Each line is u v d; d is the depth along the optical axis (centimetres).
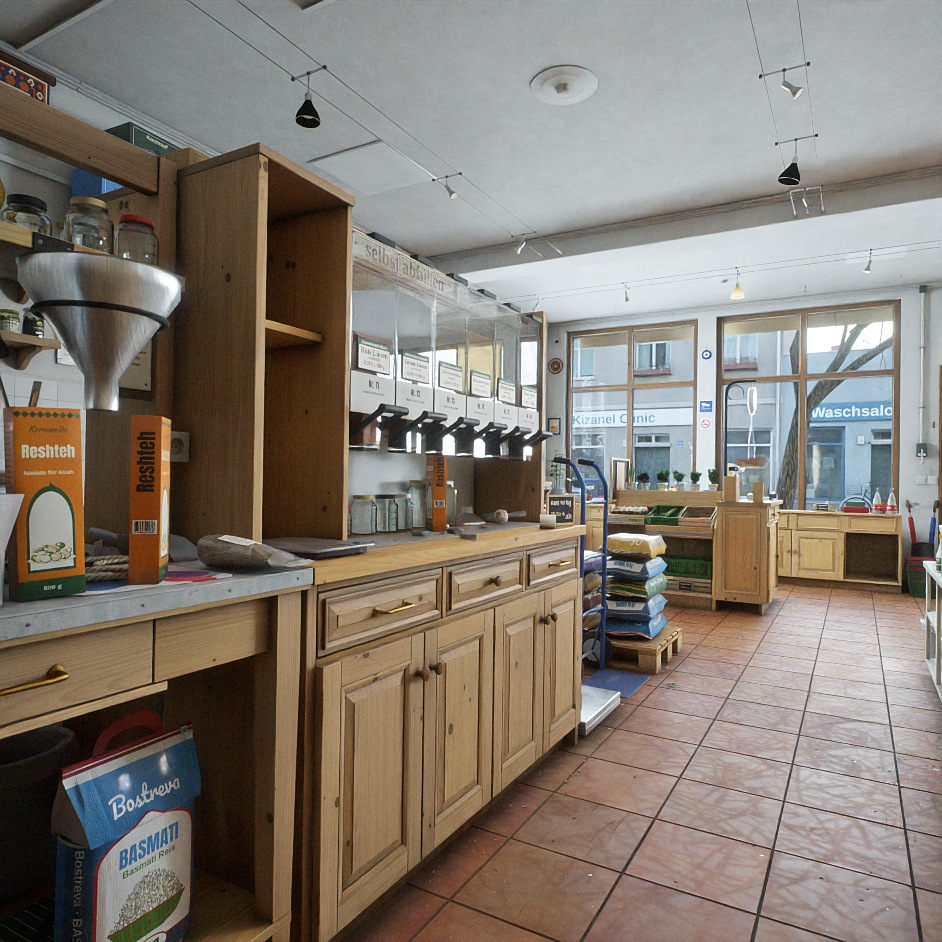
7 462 94.2
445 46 313.7
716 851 189.1
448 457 267.9
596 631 371.8
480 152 415.6
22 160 325.4
